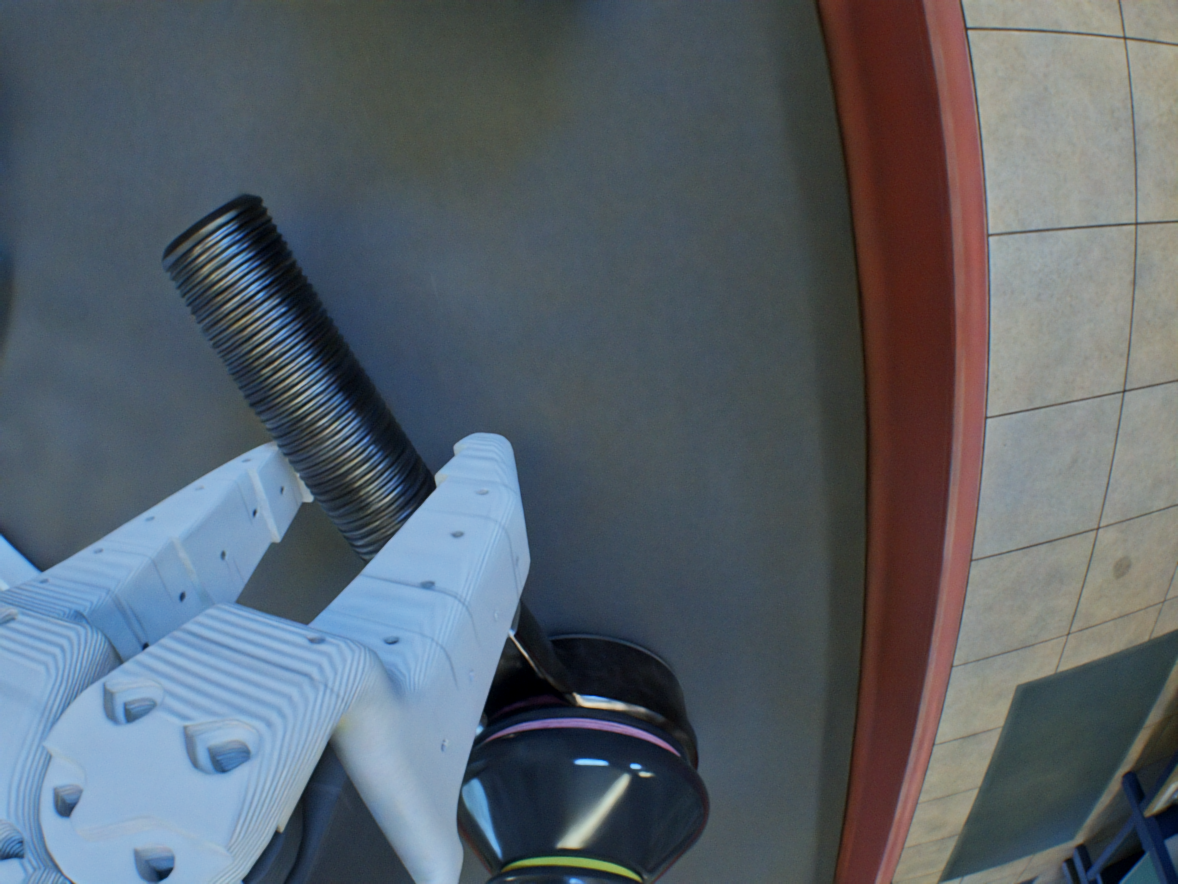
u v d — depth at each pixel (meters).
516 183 0.104
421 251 0.110
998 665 1.274
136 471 0.136
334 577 0.146
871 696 0.158
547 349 0.117
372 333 0.117
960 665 1.274
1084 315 0.889
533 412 0.123
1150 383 0.932
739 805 0.184
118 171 0.102
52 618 0.051
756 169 0.100
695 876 0.211
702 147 0.099
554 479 0.130
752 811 0.186
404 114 0.098
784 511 0.131
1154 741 1.482
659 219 0.105
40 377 0.125
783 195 0.102
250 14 0.089
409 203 0.106
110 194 0.105
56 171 0.102
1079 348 0.917
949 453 0.090
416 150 0.101
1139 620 1.211
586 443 0.126
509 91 0.096
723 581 0.140
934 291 0.085
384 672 0.054
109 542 0.083
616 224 0.106
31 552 0.154
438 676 0.065
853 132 0.098
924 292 0.089
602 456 0.127
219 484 0.097
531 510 0.134
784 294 0.110
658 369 0.118
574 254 0.109
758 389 0.119
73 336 0.120
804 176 0.100
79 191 0.104
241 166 0.103
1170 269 0.828
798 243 0.106
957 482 0.091
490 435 0.112
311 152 0.102
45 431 0.133
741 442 0.124
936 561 0.102
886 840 0.146
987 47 0.715
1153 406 0.952
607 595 0.143
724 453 0.125
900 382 0.110
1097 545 1.107
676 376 0.118
